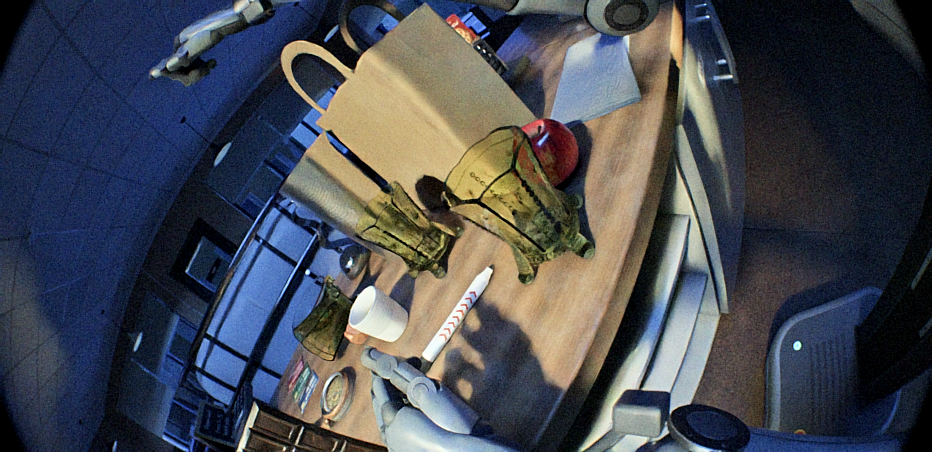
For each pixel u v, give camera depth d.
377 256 0.661
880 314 0.178
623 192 0.298
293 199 0.485
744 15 1.306
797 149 0.794
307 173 0.459
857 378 0.224
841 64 0.571
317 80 4.862
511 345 0.291
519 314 0.308
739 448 0.068
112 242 2.065
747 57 1.188
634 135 0.328
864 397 0.173
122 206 2.042
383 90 0.361
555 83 0.551
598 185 0.329
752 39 1.189
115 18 0.621
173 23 1.253
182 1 1.157
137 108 1.501
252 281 1.036
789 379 0.404
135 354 3.067
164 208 3.507
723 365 0.736
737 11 1.377
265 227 1.131
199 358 0.894
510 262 0.362
